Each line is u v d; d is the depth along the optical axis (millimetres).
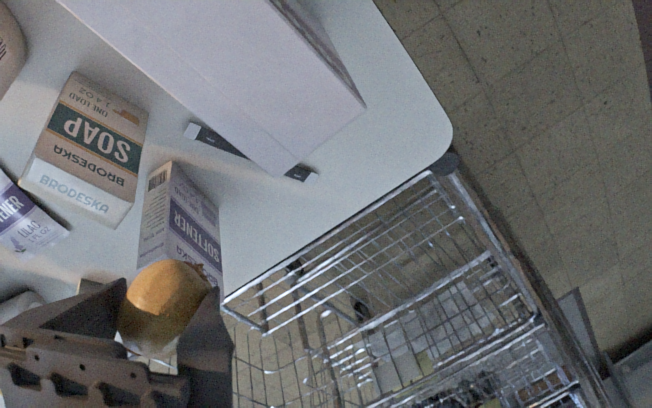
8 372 147
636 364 3187
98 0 163
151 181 343
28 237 355
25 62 271
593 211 1946
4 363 152
